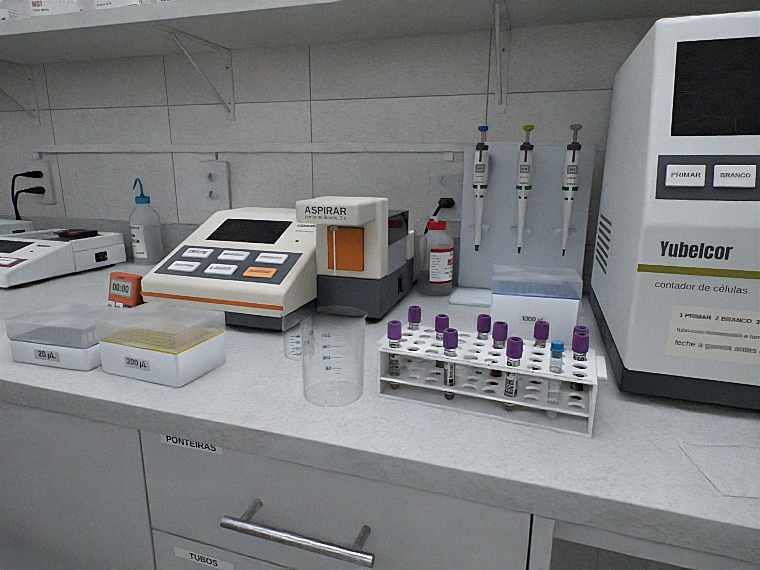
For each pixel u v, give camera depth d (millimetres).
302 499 523
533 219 947
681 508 375
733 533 362
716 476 412
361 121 1090
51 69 1328
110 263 1216
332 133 1118
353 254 773
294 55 1105
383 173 1101
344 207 685
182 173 1270
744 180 470
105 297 951
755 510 374
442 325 560
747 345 490
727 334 494
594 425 494
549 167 917
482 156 894
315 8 842
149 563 626
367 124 1088
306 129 1135
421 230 1102
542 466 426
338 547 472
